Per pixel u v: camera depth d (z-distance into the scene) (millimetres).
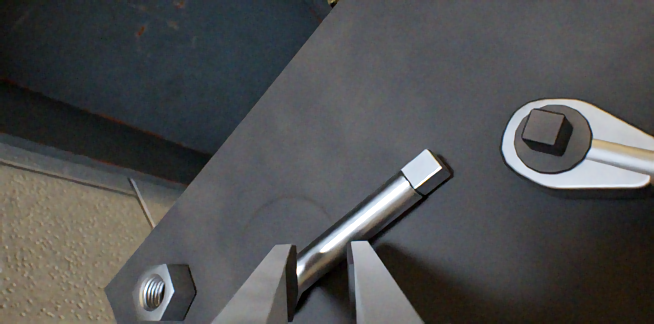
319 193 276
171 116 694
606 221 200
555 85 225
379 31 283
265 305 153
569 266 203
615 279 194
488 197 227
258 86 742
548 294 204
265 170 300
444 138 246
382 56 278
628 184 185
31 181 522
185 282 301
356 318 198
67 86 589
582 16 227
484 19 251
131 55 606
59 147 523
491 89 240
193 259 312
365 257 201
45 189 528
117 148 603
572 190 196
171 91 668
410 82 264
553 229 210
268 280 177
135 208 614
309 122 292
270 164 300
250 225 295
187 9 606
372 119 270
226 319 143
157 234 335
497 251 219
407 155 254
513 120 214
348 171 269
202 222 316
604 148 191
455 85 250
